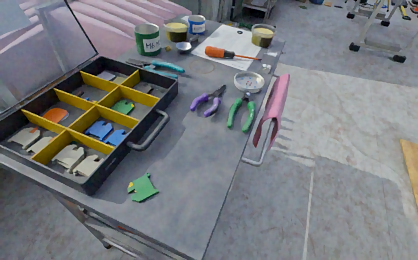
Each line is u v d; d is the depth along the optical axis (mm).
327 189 1315
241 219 1151
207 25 925
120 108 534
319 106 1845
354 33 2974
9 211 1082
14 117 455
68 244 1008
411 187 1375
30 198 1133
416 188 1358
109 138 470
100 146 432
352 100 1941
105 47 1029
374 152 1547
